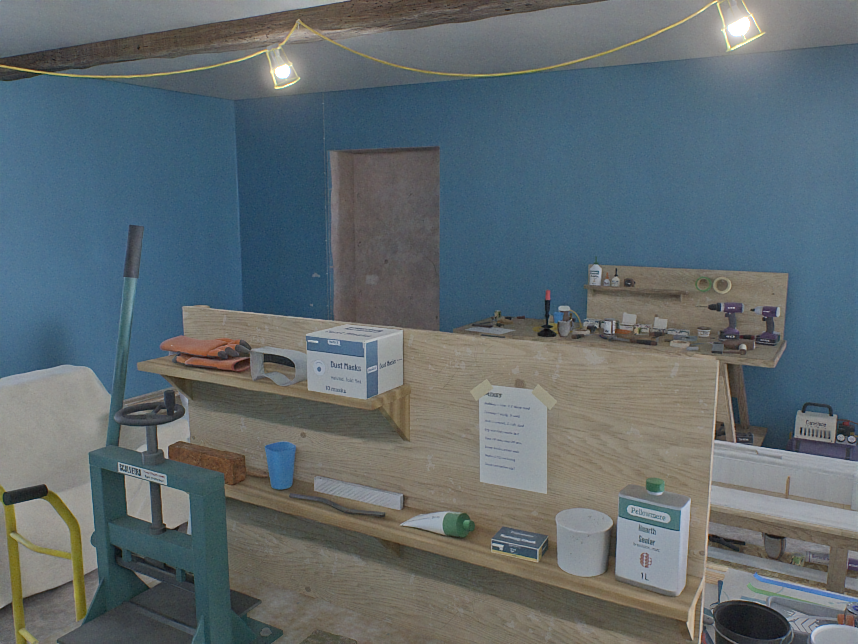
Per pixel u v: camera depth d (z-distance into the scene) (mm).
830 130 4607
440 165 6014
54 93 5487
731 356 4355
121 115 5990
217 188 6940
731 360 4356
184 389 1928
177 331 6671
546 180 5581
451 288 6128
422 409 1593
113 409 1681
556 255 5627
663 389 1325
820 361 4823
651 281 5219
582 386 1402
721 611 1633
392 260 6846
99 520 1634
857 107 4518
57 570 3335
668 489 1347
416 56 4867
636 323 5316
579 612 1474
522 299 5821
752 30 4118
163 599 1695
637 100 5163
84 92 5694
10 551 1972
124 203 6083
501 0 3132
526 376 1457
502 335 5025
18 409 3727
